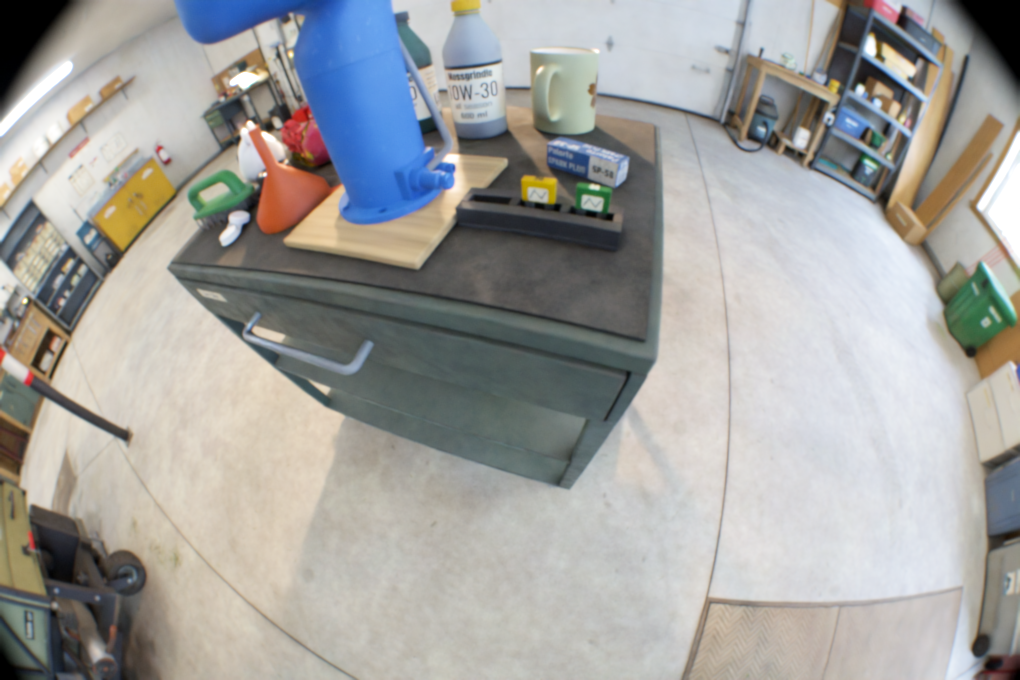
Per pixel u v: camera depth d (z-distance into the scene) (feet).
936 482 2.291
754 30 4.627
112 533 2.601
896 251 4.859
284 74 9.194
